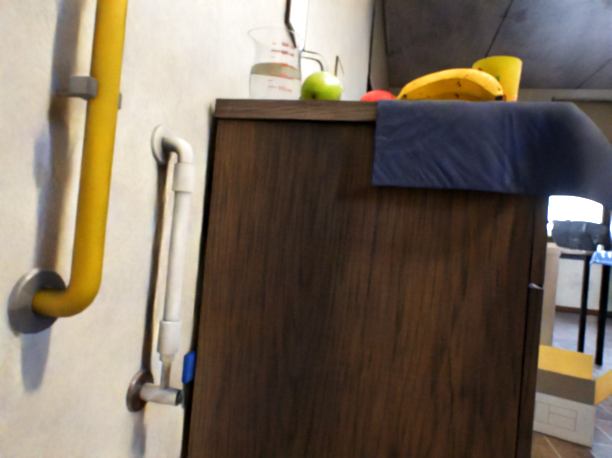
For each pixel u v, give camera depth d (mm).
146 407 557
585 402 1544
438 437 574
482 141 553
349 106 605
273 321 630
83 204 352
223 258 651
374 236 602
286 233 631
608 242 3404
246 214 646
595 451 1513
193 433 652
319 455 608
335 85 656
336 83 660
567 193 512
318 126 626
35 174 360
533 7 3560
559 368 1902
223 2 680
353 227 609
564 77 4903
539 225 557
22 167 347
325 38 1466
